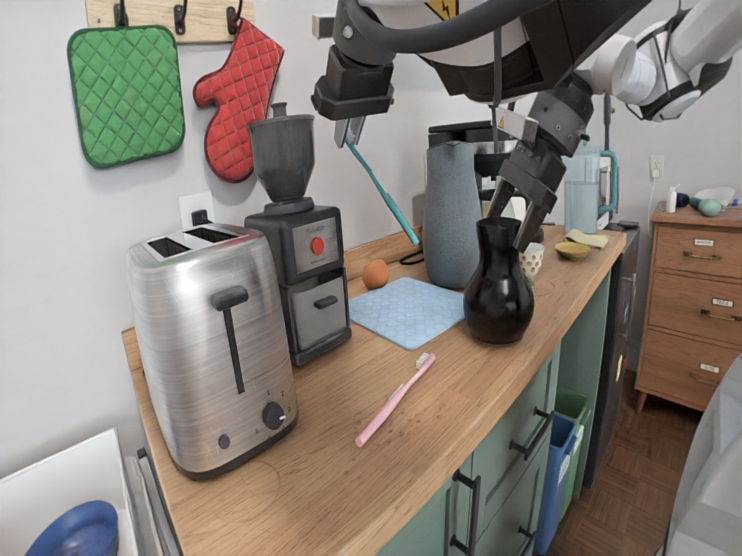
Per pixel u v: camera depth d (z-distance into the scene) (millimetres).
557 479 1030
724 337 1242
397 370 518
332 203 890
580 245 874
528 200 823
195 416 333
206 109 661
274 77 707
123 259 593
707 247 1240
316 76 814
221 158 652
